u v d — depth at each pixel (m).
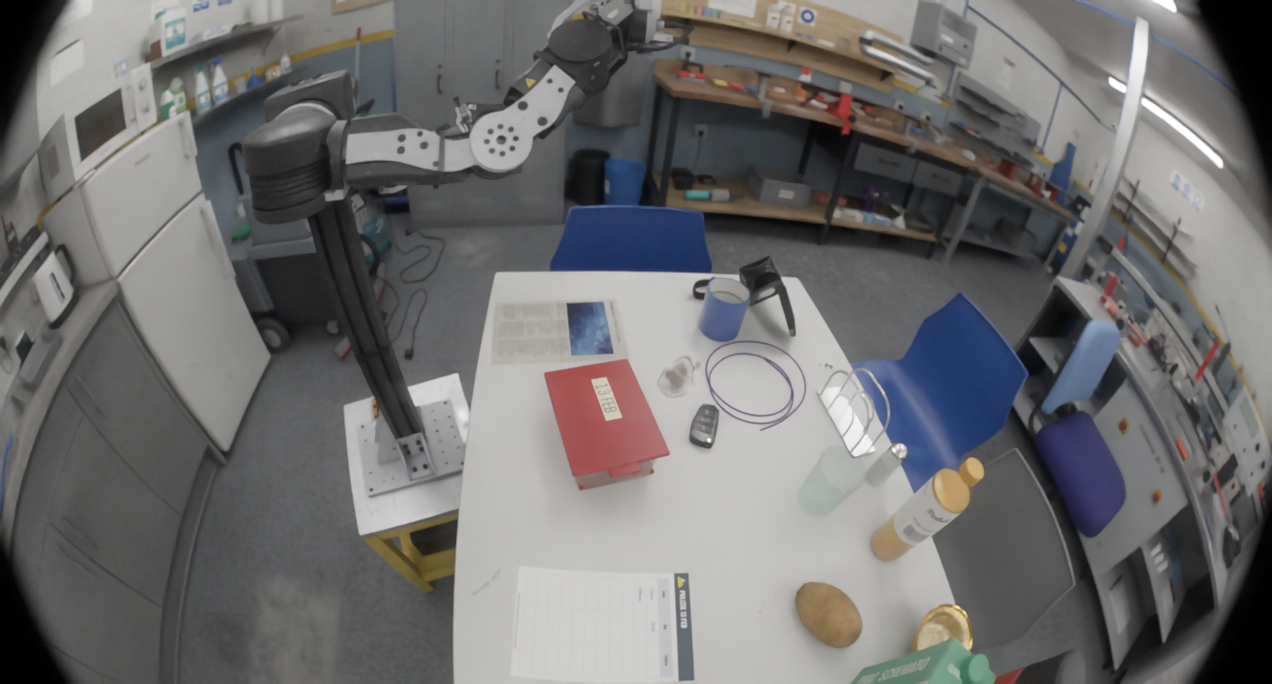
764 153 2.833
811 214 2.640
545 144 2.201
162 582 0.588
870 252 2.807
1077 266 1.511
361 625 0.903
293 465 1.235
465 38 1.707
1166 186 1.505
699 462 0.629
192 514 0.907
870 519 0.564
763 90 2.033
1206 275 1.099
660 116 2.598
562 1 1.650
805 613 0.438
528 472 0.590
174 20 0.575
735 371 0.772
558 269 1.125
